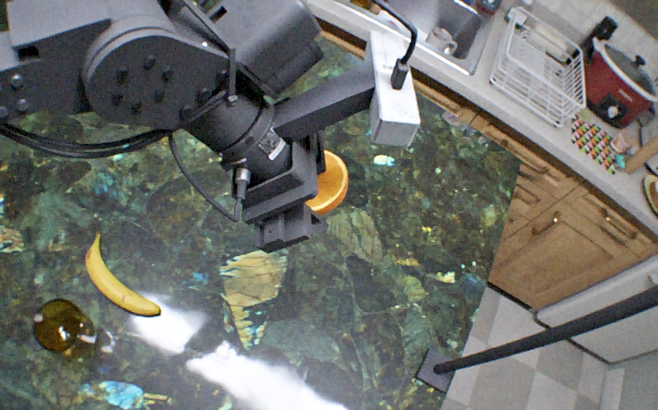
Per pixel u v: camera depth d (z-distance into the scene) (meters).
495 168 0.924
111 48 0.152
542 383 1.638
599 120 1.148
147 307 0.562
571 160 1.010
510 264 1.541
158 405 0.520
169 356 0.558
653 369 1.452
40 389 0.476
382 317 0.675
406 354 0.654
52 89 0.161
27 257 0.558
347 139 0.843
